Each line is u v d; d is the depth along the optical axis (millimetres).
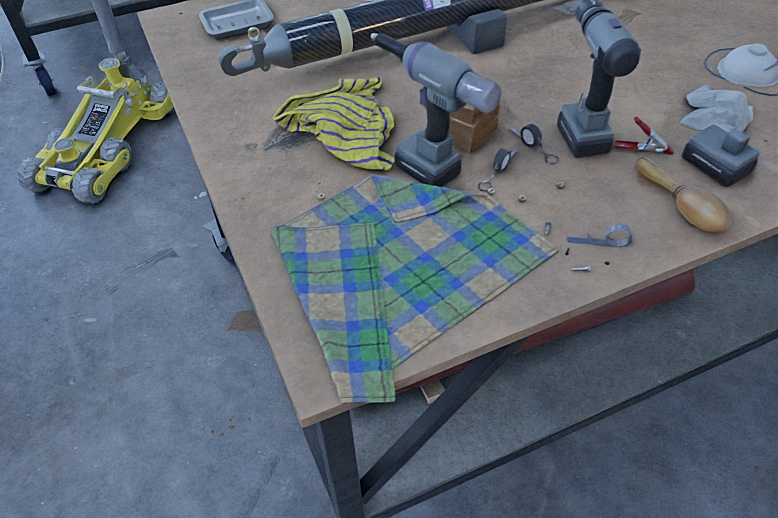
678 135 1299
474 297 1050
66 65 3180
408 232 1145
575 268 1081
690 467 1815
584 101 1227
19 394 2017
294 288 1076
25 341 2144
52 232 2459
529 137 1273
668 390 1969
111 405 1985
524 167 1251
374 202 1195
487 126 1288
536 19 1592
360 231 1144
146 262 2351
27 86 3074
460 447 1466
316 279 1075
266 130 1343
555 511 1747
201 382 2028
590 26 1134
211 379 2034
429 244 1125
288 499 1786
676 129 1312
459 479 1438
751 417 1906
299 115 1305
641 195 1194
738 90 1389
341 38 1379
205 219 2482
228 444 1894
